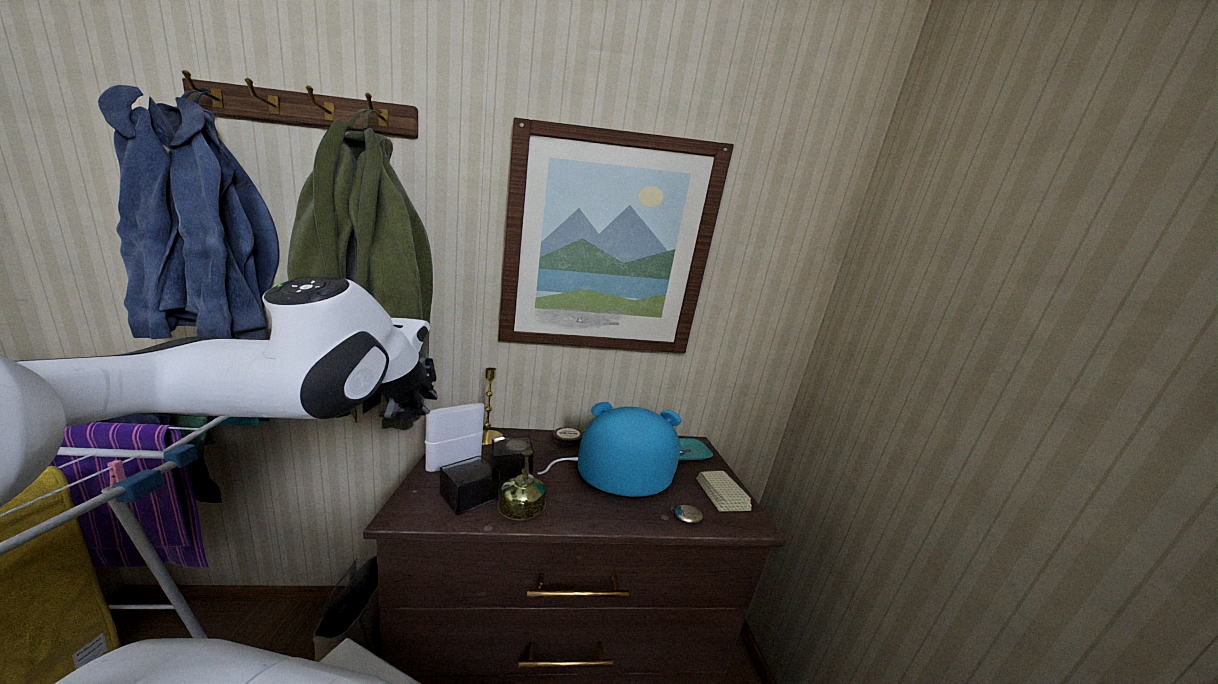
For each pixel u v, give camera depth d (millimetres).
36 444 150
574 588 661
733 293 908
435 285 854
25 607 527
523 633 687
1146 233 425
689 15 725
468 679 717
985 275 585
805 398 971
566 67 738
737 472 1078
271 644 974
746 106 781
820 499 874
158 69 696
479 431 790
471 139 767
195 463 793
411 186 786
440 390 936
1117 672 407
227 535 1029
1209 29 399
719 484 756
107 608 627
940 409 628
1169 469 389
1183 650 367
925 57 741
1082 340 466
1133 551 406
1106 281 452
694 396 990
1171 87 420
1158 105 428
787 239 875
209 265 668
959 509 580
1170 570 381
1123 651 404
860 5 739
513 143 755
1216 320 372
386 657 683
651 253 852
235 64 701
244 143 742
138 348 854
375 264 666
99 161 735
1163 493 391
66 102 702
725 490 736
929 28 740
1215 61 392
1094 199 471
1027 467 504
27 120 707
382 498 1025
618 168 792
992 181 592
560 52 730
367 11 690
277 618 1043
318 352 327
